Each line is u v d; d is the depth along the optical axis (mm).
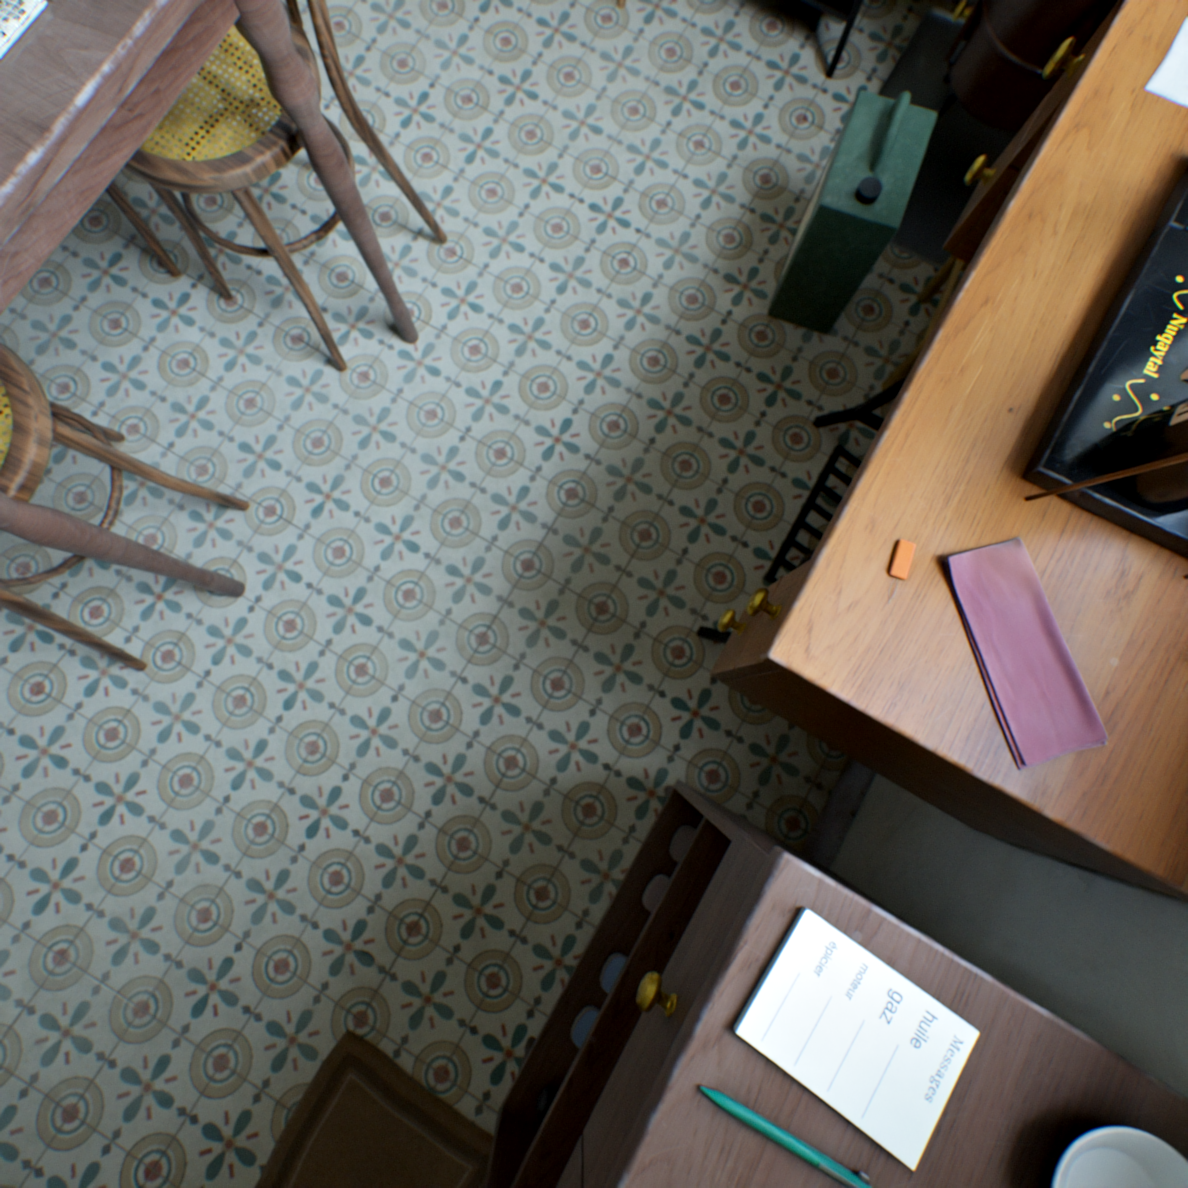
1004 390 533
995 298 548
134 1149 1114
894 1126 405
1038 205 563
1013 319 544
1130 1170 402
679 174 1459
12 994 1156
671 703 1249
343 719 1241
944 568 504
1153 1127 413
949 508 515
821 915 432
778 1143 409
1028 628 495
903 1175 407
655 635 1272
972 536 511
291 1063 1135
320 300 1399
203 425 1347
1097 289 549
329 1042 1141
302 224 1432
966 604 497
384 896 1184
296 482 1325
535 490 1324
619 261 1420
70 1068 1135
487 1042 1142
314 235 1114
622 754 1231
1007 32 1178
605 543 1304
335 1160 1105
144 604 1279
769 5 1534
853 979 419
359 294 1402
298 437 1343
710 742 1236
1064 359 538
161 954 1166
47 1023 1148
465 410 1355
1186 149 571
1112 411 506
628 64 1507
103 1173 1109
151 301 1396
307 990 1155
